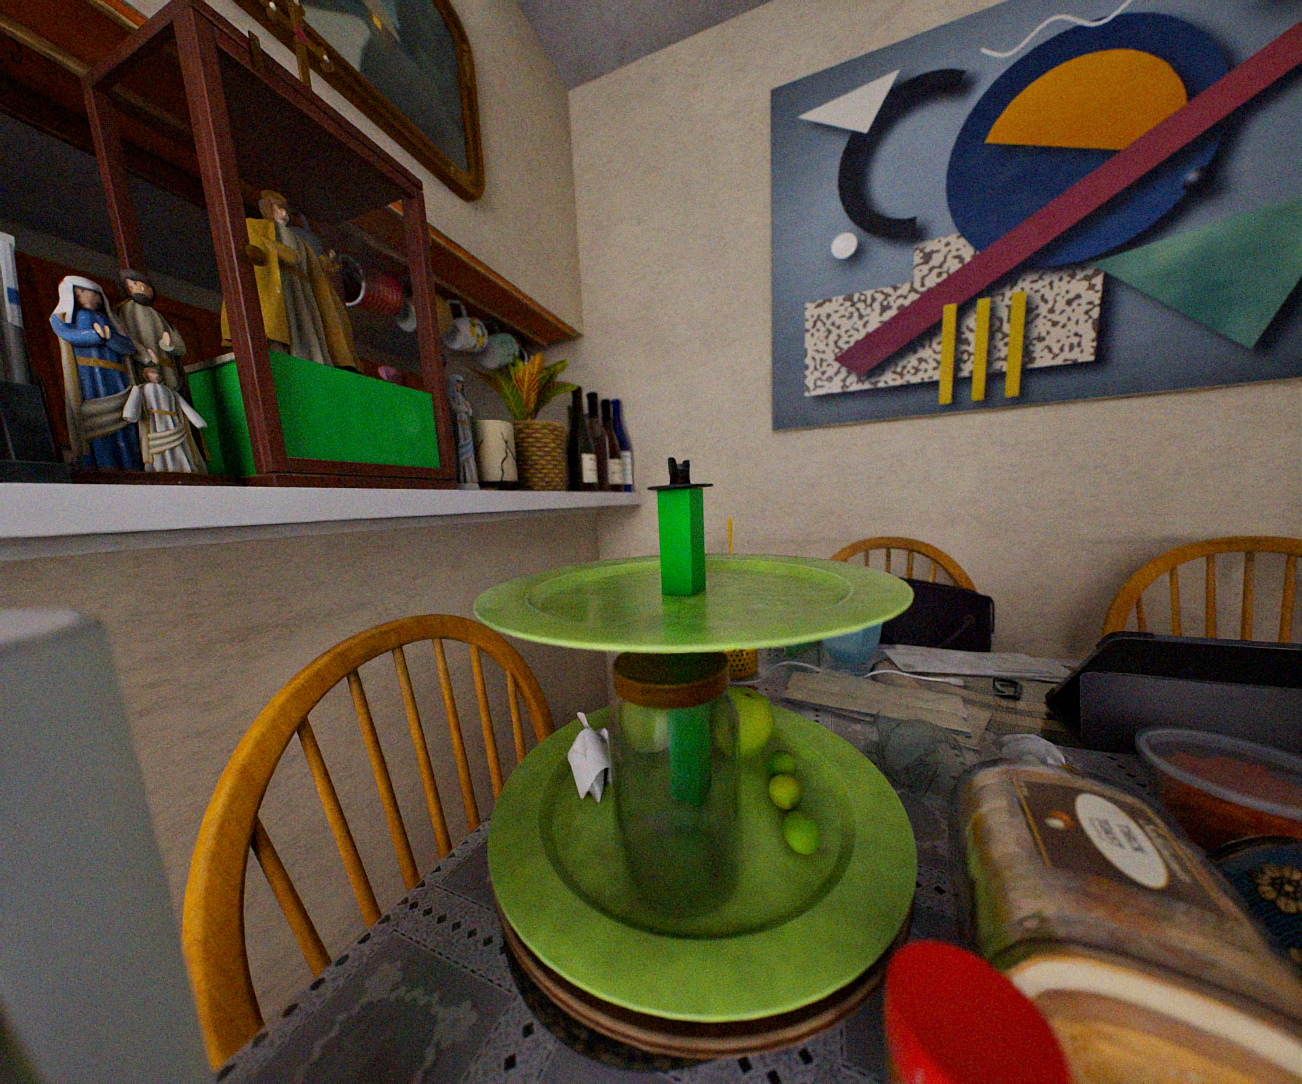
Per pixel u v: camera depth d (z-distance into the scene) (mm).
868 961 237
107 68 445
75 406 364
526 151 1150
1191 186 902
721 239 1266
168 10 401
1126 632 448
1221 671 446
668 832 352
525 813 368
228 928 331
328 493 497
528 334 1356
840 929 257
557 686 1309
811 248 1160
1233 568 995
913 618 969
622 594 373
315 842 657
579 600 357
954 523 1173
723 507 1389
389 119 741
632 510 1502
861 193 1102
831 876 302
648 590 384
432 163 834
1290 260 871
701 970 238
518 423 938
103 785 120
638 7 1133
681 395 1379
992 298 1044
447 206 895
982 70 986
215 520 401
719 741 440
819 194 1134
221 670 549
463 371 1659
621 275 1386
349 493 520
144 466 396
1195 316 930
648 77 1266
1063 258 988
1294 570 831
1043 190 982
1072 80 938
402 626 506
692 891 298
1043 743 427
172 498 374
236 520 416
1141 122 912
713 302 1301
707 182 1255
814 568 404
